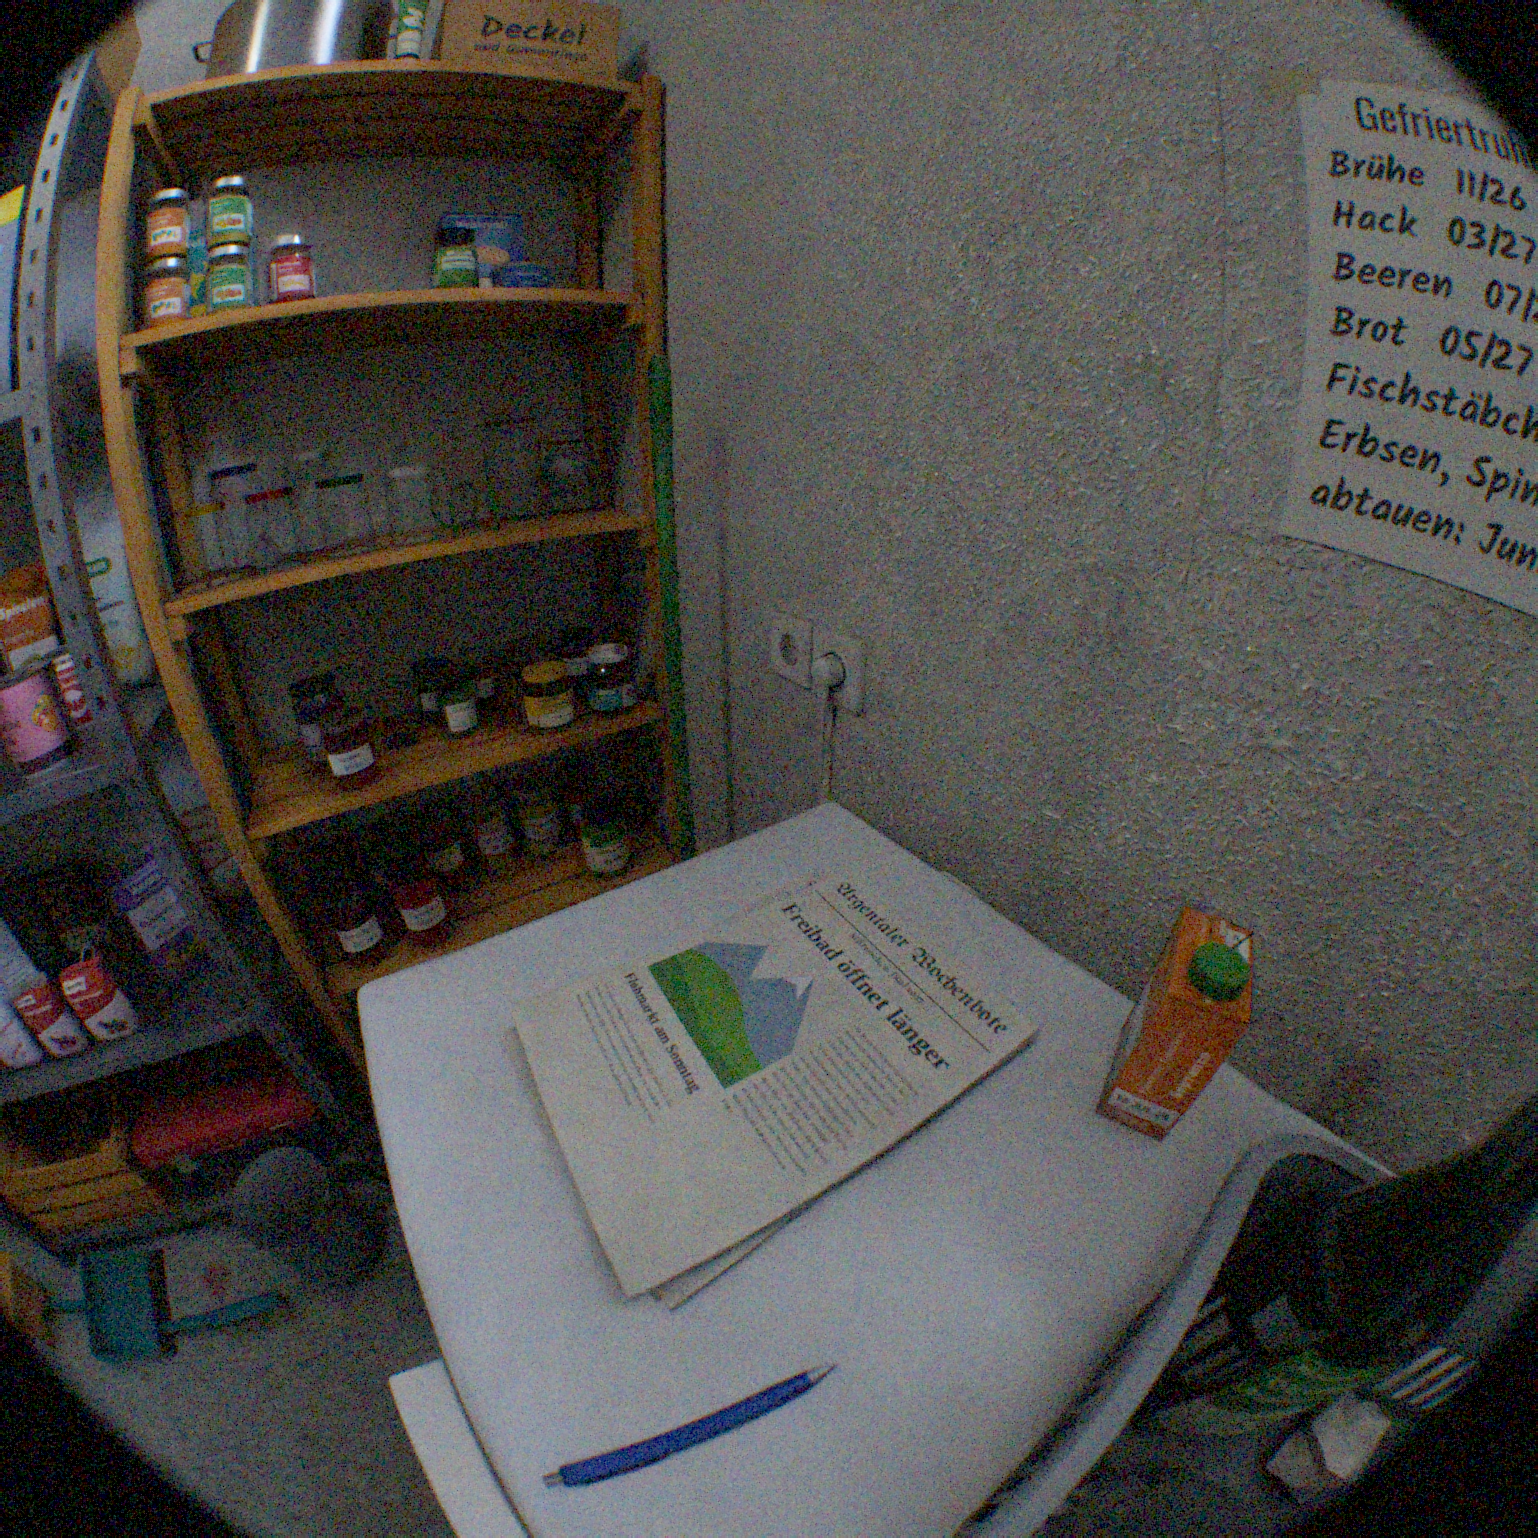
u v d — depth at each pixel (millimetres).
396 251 744
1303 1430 98
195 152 422
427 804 1140
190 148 407
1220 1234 138
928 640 574
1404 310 188
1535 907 188
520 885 1113
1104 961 486
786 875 520
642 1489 142
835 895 467
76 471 565
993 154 353
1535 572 170
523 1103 320
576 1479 138
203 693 811
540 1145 297
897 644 610
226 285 466
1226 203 245
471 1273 225
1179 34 201
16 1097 425
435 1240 238
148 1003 645
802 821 593
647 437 853
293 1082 812
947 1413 171
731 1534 125
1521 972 194
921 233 434
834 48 411
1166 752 402
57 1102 688
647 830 1283
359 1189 880
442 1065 338
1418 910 260
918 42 347
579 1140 285
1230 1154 262
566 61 559
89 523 608
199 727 613
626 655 1005
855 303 519
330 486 650
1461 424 185
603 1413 173
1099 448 382
